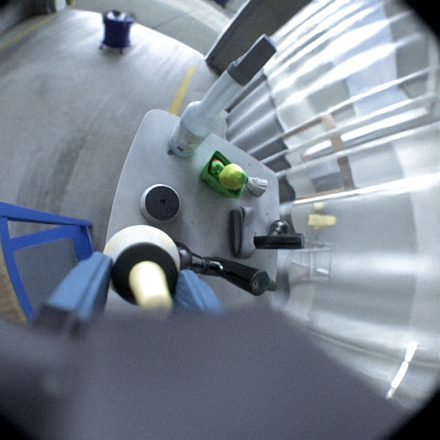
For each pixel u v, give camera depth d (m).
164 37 1.126
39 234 0.429
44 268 0.370
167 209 0.234
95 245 0.705
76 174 0.666
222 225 0.333
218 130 1.397
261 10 0.610
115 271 0.059
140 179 0.240
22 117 0.388
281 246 0.300
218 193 0.338
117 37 0.605
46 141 0.532
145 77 0.963
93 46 0.618
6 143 0.339
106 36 0.555
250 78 0.101
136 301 0.062
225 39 1.071
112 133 0.808
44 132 0.516
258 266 0.395
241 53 1.308
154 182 0.255
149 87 0.985
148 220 0.233
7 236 0.107
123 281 0.060
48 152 0.548
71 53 0.506
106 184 0.778
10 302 0.076
